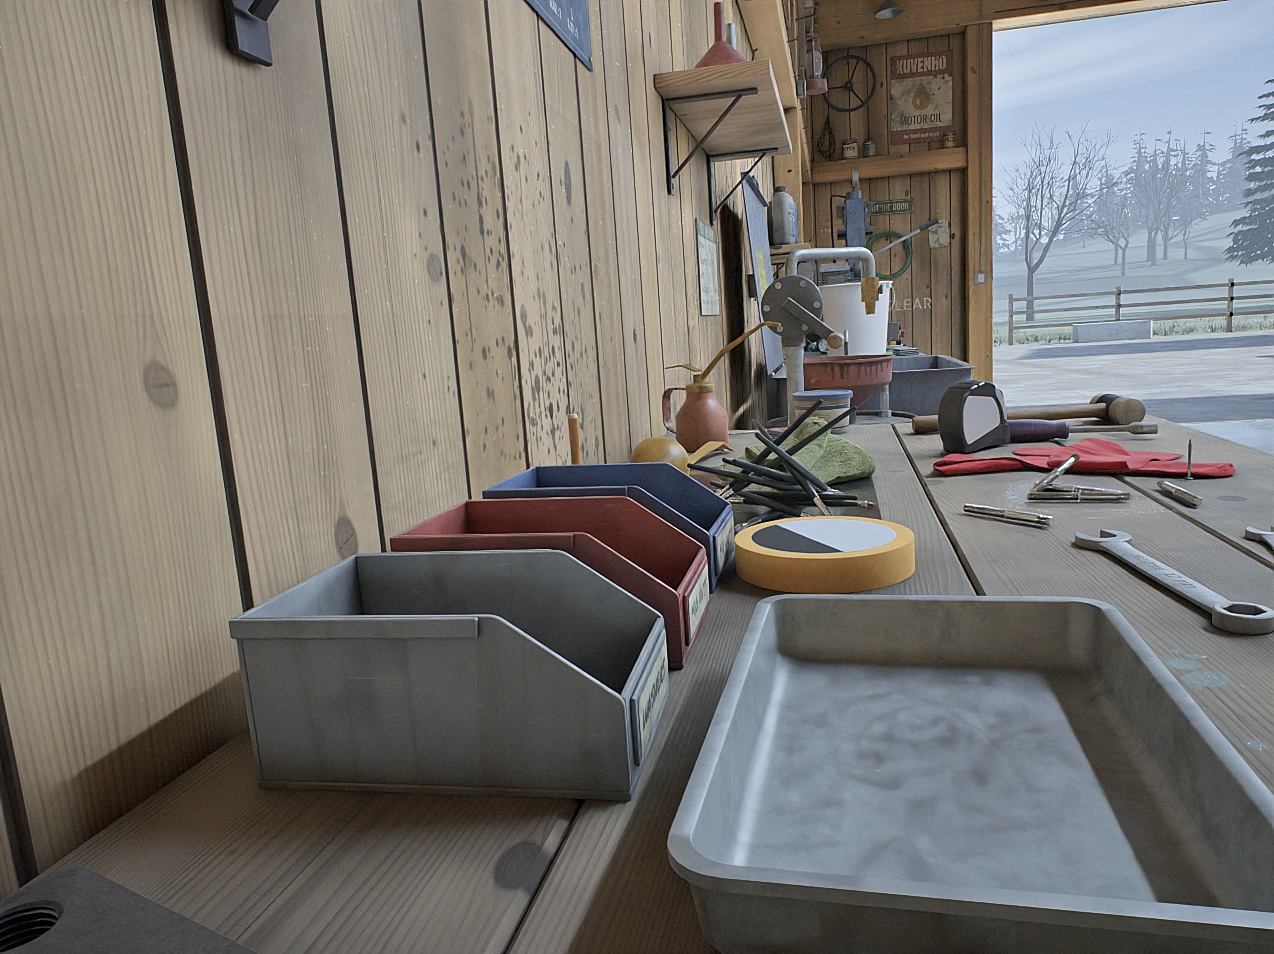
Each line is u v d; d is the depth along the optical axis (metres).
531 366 0.876
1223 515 0.709
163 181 0.401
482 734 0.348
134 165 0.385
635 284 1.349
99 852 0.332
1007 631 0.437
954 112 6.910
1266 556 0.594
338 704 0.357
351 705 0.356
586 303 1.083
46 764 0.334
